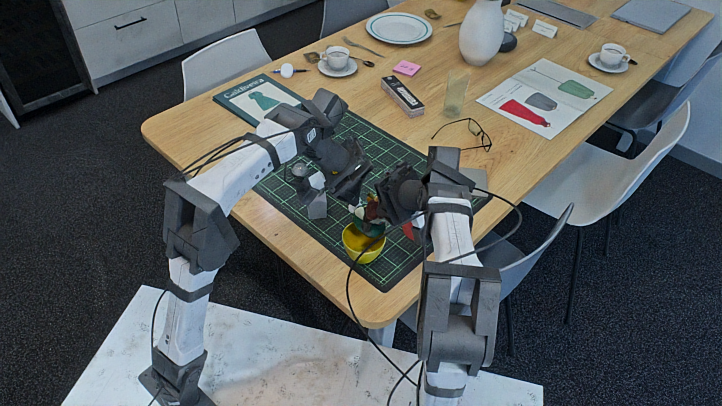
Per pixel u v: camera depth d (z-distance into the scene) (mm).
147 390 985
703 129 2523
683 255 2214
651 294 2065
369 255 1143
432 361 653
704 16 2196
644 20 2114
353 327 1923
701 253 2224
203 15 3175
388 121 1606
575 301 2031
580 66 1874
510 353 1847
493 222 1312
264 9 3495
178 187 749
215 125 1568
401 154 1490
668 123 1713
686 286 2097
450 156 871
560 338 1913
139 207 2332
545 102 1688
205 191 750
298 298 2008
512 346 1818
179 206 756
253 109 1615
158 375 930
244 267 2108
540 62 1881
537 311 1994
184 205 764
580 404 1737
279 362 1042
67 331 1881
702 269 2162
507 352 1867
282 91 1691
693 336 1934
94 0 2661
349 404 985
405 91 1665
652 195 2475
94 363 1031
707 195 2485
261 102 1643
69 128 2726
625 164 1885
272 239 1253
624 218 2361
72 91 2799
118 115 2818
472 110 1659
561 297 2043
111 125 2753
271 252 2167
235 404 979
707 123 2497
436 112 1646
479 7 1718
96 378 1009
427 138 1550
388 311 1116
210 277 825
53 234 2206
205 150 1484
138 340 1069
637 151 2712
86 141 2653
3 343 1841
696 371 1833
